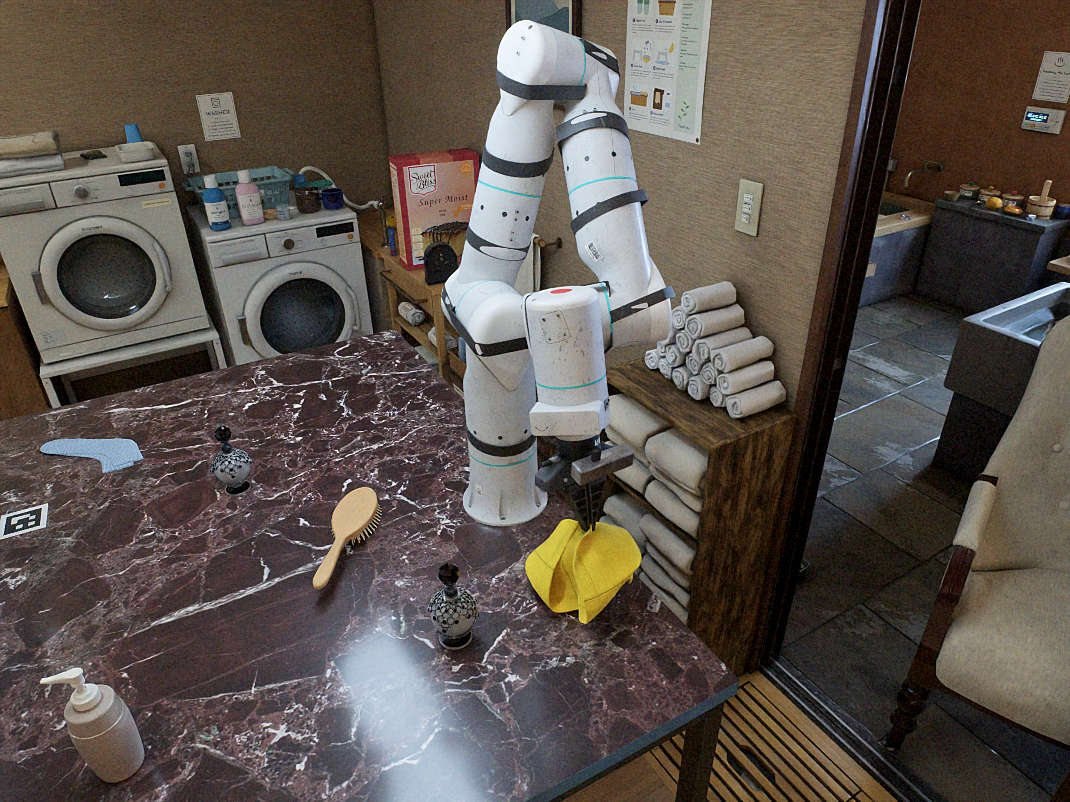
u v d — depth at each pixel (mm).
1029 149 4145
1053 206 3965
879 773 1802
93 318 2664
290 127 3235
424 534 1267
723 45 1553
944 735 1895
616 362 2275
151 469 1452
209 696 974
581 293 928
